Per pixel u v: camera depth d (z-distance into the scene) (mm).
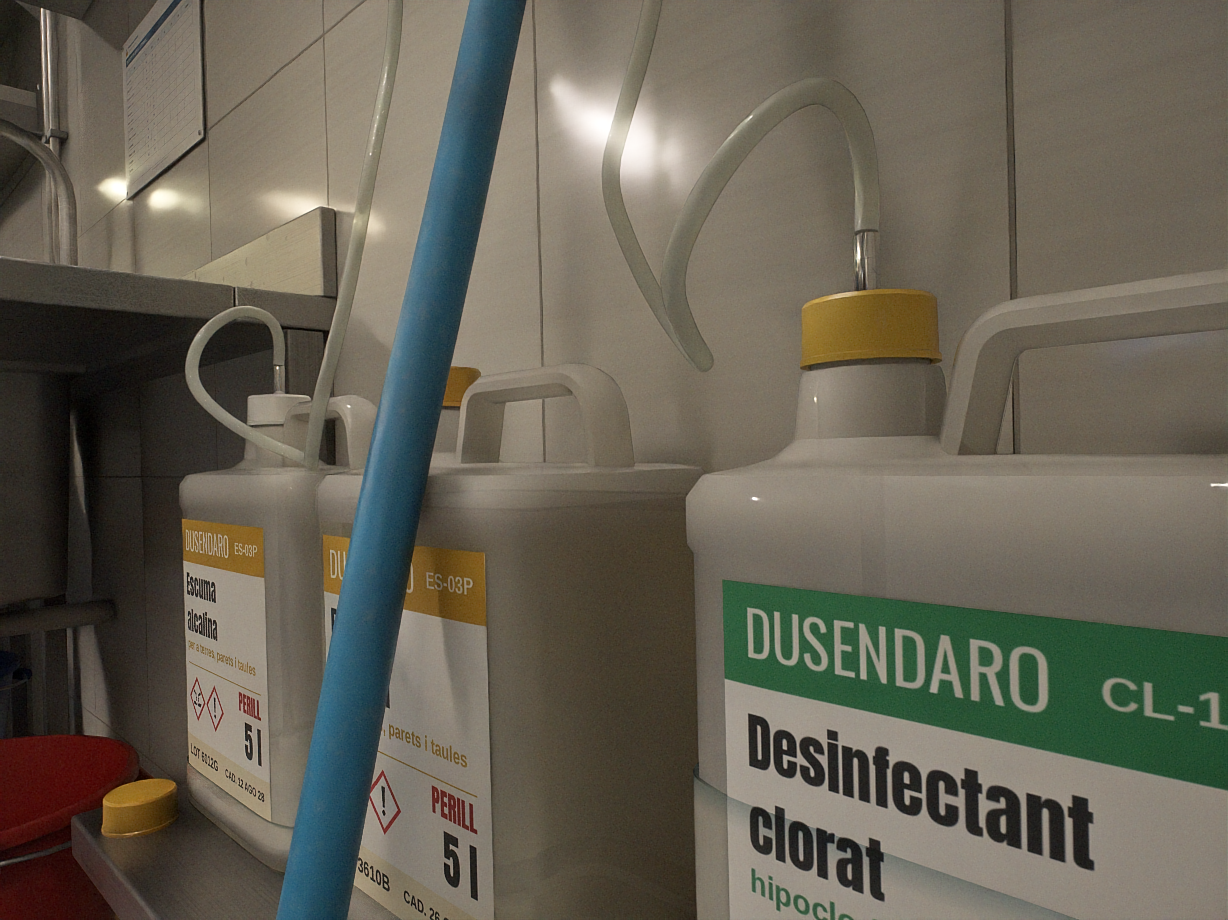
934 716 190
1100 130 303
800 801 216
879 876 201
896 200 360
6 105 1512
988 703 182
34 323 702
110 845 505
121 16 1165
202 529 529
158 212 1069
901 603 195
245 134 863
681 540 361
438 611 336
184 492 550
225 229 908
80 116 1337
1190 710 155
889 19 360
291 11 779
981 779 183
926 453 238
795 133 395
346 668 306
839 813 208
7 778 824
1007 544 177
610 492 329
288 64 786
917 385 247
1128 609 163
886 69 361
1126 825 163
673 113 448
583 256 502
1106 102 302
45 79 1417
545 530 309
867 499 200
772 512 219
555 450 524
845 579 206
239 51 869
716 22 426
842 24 376
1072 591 170
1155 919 160
